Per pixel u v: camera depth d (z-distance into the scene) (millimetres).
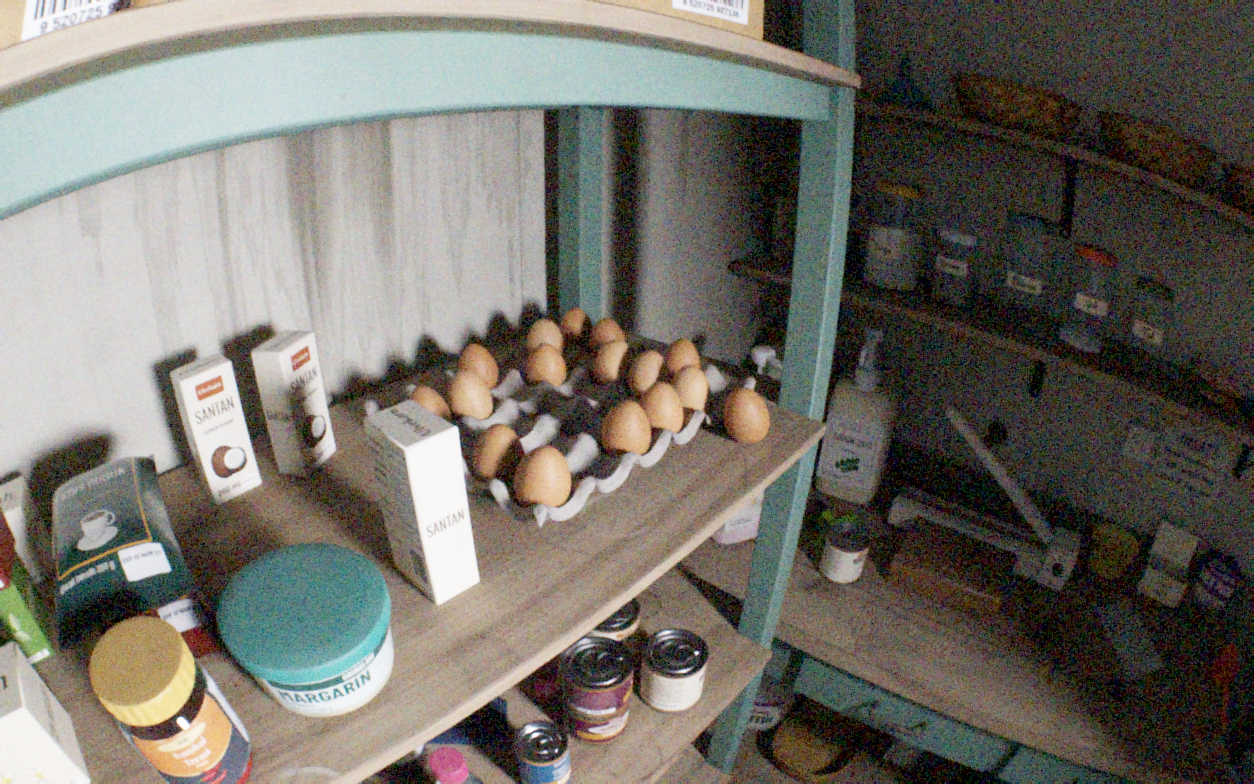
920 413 1233
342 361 638
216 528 421
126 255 412
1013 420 1079
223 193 474
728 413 549
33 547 303
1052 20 733
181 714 212
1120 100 699
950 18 886
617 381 616
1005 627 806
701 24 288
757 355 938
